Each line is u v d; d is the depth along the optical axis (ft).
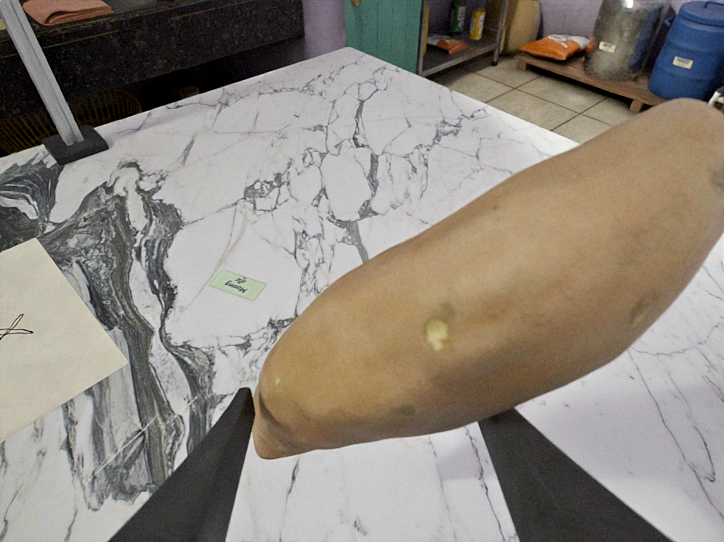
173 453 1.031
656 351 1.224
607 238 0.306
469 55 8.567
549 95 8.347
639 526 0.312
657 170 0.311
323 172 1.823
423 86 2.382
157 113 2.173
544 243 0.313
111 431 1.068
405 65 7.401
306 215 1.631
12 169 1.838
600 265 0.307
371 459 1.022
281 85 2.391
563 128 7.492
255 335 1.261
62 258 1.476
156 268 1.444
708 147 0.313
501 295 0.322
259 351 1.224
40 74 1.718
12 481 0.989
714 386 1.150
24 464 1.014
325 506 0.953
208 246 1.516
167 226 1.589
